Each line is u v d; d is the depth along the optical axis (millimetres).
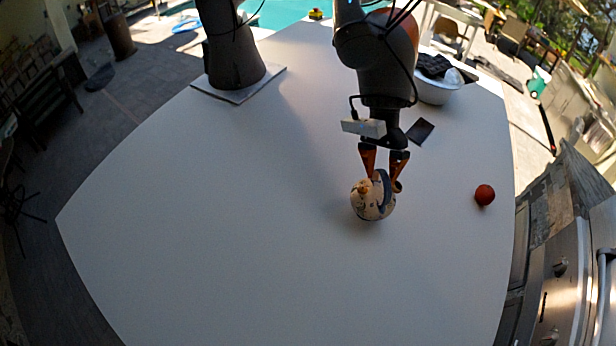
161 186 580
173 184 586
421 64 783
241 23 664
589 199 400
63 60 1921
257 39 2812
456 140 727
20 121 1134
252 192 585
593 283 222
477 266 469
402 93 382
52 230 1108
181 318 388
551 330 270
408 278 464
